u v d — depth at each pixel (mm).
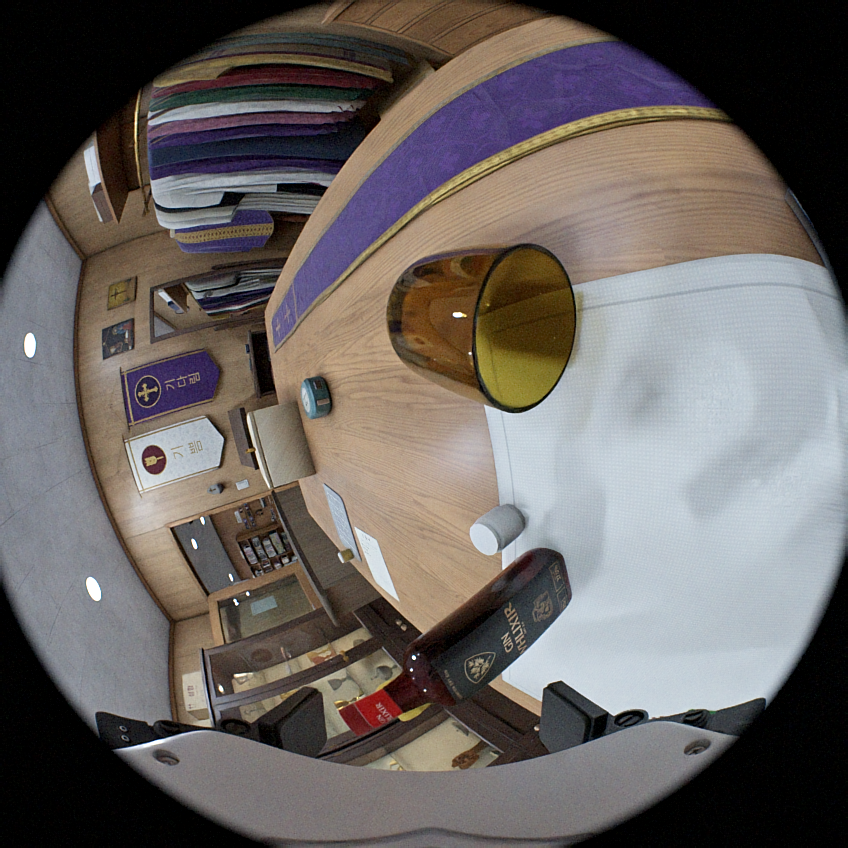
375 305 281
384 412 323
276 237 2151
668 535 107
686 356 86
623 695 123
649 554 118
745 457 66
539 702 221
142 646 928
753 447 62
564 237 116
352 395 384
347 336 352
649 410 110
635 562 126
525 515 195
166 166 486
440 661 109
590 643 158
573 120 65
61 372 815
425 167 162
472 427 218
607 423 131
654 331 96
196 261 1713
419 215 192
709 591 80
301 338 527
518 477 192
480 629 125
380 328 285
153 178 475
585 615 161
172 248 1507
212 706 710
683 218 58
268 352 2095
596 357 127
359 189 237
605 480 139
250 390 2270
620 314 108
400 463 325
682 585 97
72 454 959
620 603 136
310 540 1400
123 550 1424
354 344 341
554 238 121
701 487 90
